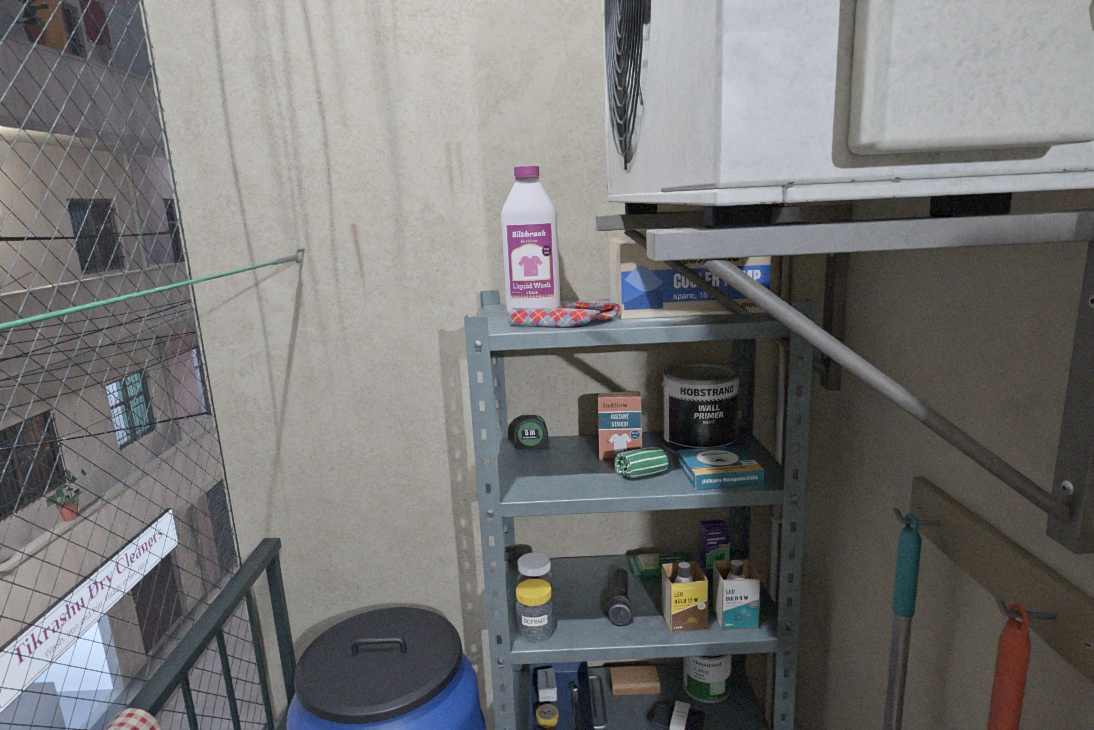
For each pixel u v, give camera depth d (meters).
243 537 1.554
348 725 1.234
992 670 0.800
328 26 1.294
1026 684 0.742
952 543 0.841
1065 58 0.413
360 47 1.304
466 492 1.532
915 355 0.935
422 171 1.361
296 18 1.290
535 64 1.314
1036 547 0.717
